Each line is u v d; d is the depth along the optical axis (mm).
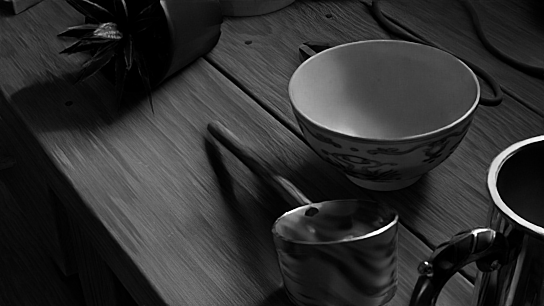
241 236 629
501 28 835
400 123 696
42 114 759
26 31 874
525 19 846
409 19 854
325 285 531
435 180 666
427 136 600
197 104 758
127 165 698
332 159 630
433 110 688
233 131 726
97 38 731
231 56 816
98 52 744
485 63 788
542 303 443
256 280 595
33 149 753
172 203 660
